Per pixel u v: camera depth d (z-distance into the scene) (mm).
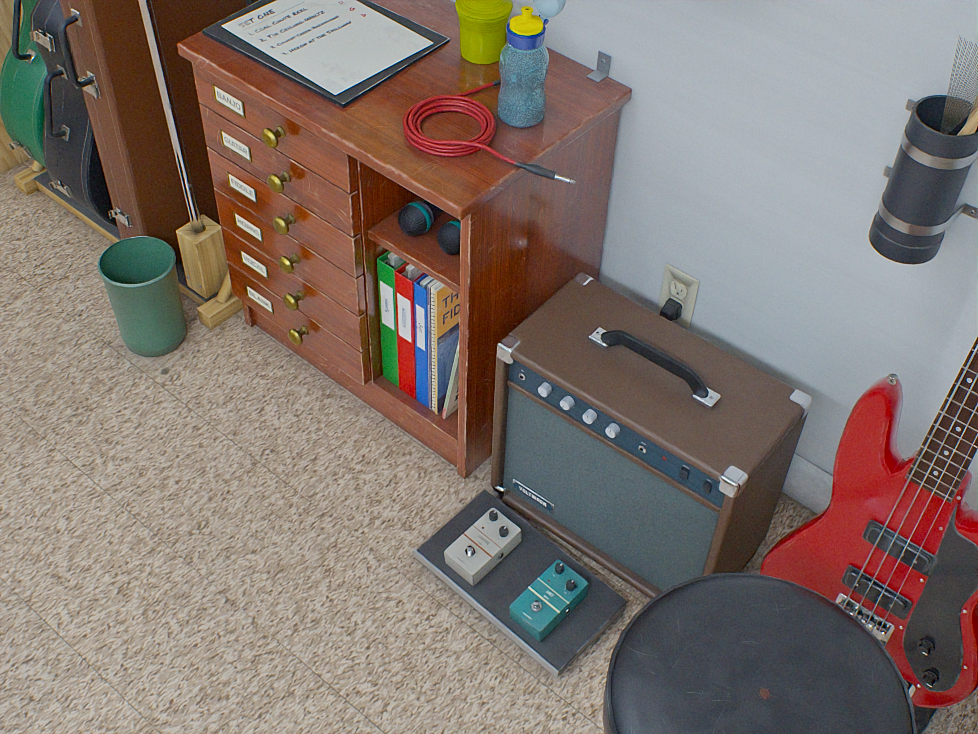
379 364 2206
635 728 1267
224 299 2427
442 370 2100
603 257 2181
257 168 2026
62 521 2100
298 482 2174
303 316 2214
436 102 1839
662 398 1802
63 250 2580
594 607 1971
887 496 1579
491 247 1831
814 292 1890
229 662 1924
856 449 1575
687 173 1930
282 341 2400
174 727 1845
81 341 2398
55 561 2043
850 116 1667
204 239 2340
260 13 2003
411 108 1820
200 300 2457
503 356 1876
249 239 2188
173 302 2309
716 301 2049
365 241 1973
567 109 1856
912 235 1597
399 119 1825
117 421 2259
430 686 1906
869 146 1674
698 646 1327
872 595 1662
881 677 1313
